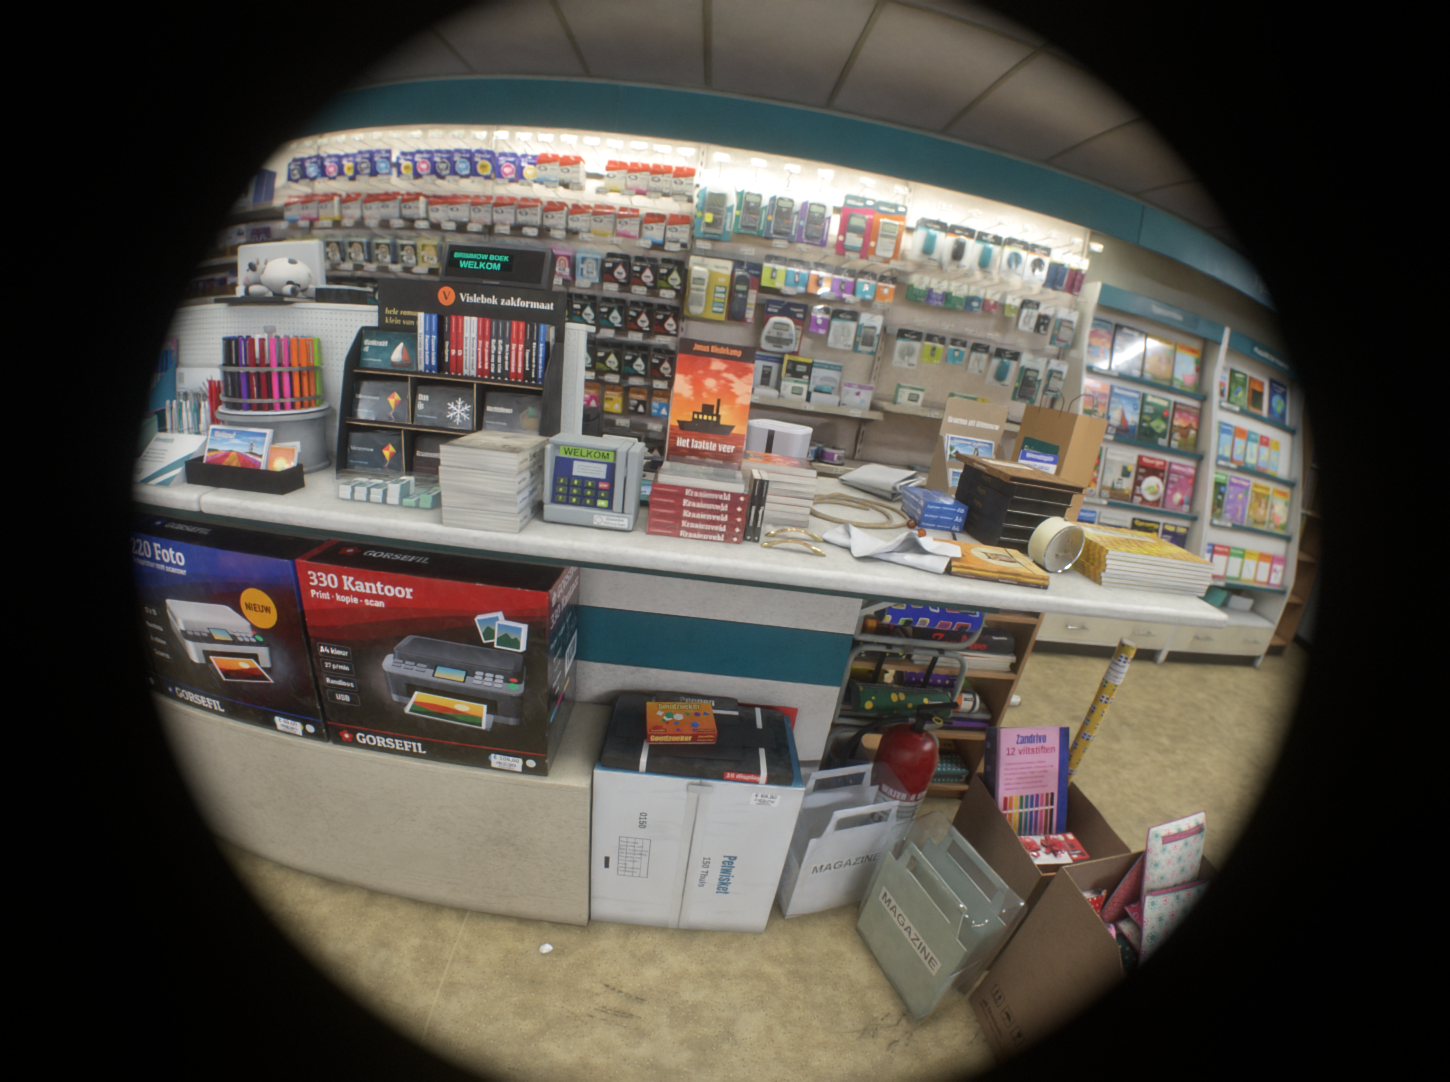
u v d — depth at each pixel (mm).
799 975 1134
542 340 966
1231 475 2795
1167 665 2921
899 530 1153
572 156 2167
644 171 2187
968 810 1332
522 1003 982
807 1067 928
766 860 1132
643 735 1103
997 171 2041
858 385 2533
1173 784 1884
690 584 1172
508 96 1902
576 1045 918
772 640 1227
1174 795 1820
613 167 2184
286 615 889
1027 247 2340
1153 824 1669
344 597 880
